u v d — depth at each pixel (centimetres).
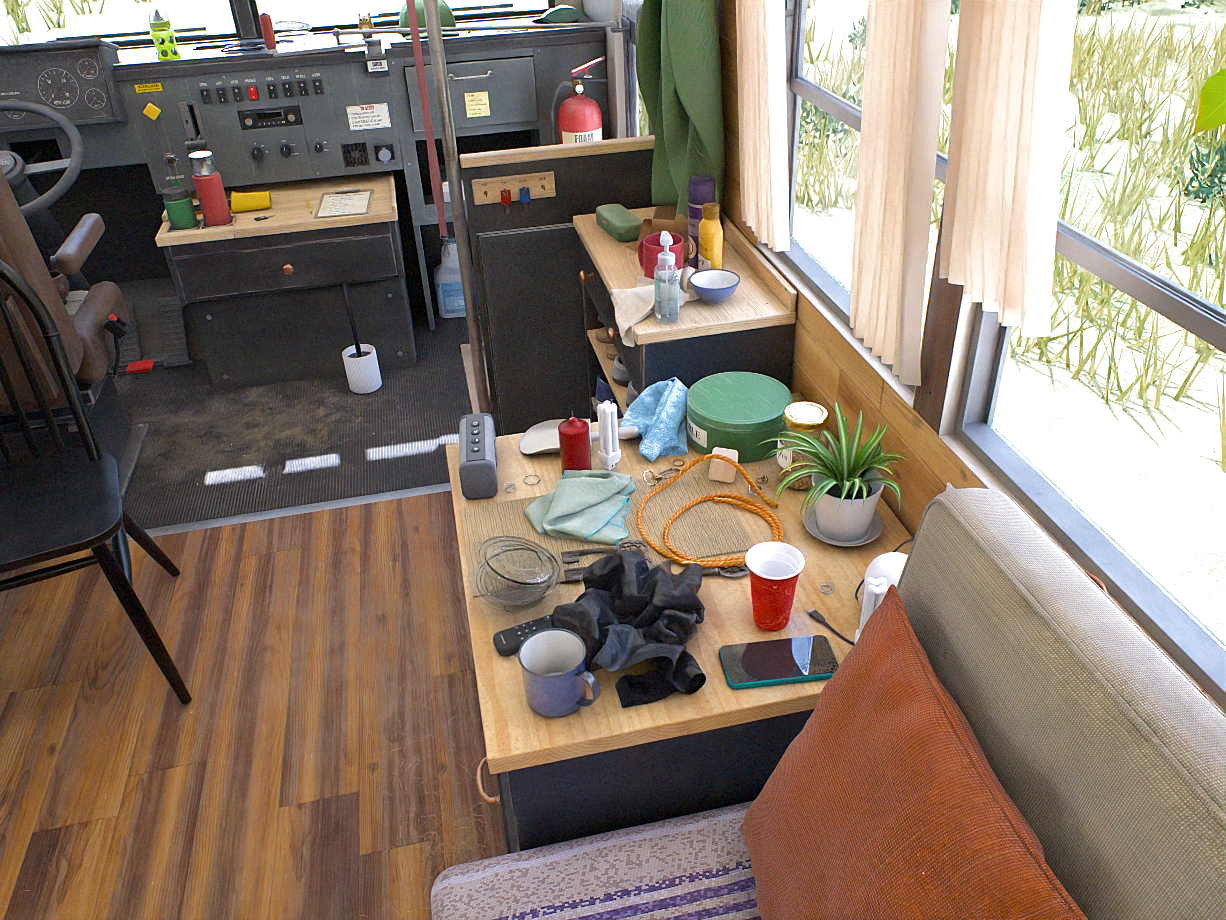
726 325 183.5
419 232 339.1
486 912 117.5
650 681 127.7
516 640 133.4
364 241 306.4
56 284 266.8
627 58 302.5
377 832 179.9
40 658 221.9
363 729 200.7
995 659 93.5
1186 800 73.1
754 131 179.3
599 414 164.2
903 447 150.4
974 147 110.6
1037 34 95.9
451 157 227.5
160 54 298.2
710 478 165.1
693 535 153.2
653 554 149.6
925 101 118.7
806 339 183.5
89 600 238.3
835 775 100.1
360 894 169.5
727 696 125.5
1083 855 81.7
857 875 91.2
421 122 318.5
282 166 317.5
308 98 308.3
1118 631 86.8
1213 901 69.7
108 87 289.4
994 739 93.1
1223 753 75.0
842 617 136.9
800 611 138.3
